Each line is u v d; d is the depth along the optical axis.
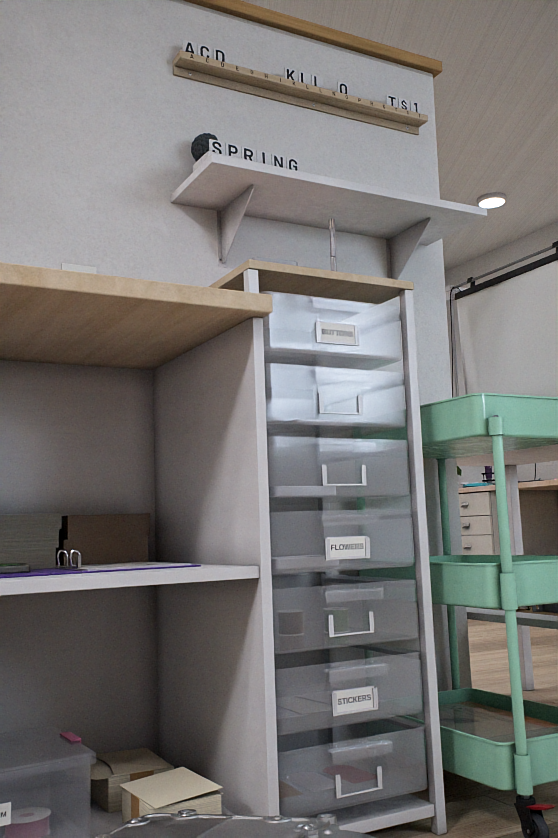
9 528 1.436
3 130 1.649
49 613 1.554
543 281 2.032
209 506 1.442
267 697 1.242
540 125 4.071
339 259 1.997
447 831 1.484
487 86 3.691
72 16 1.753
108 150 1.750
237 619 1.331
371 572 1.796
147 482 1.679
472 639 3.927
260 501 1.281
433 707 1.497
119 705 1.592
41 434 1.591
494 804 1.619
